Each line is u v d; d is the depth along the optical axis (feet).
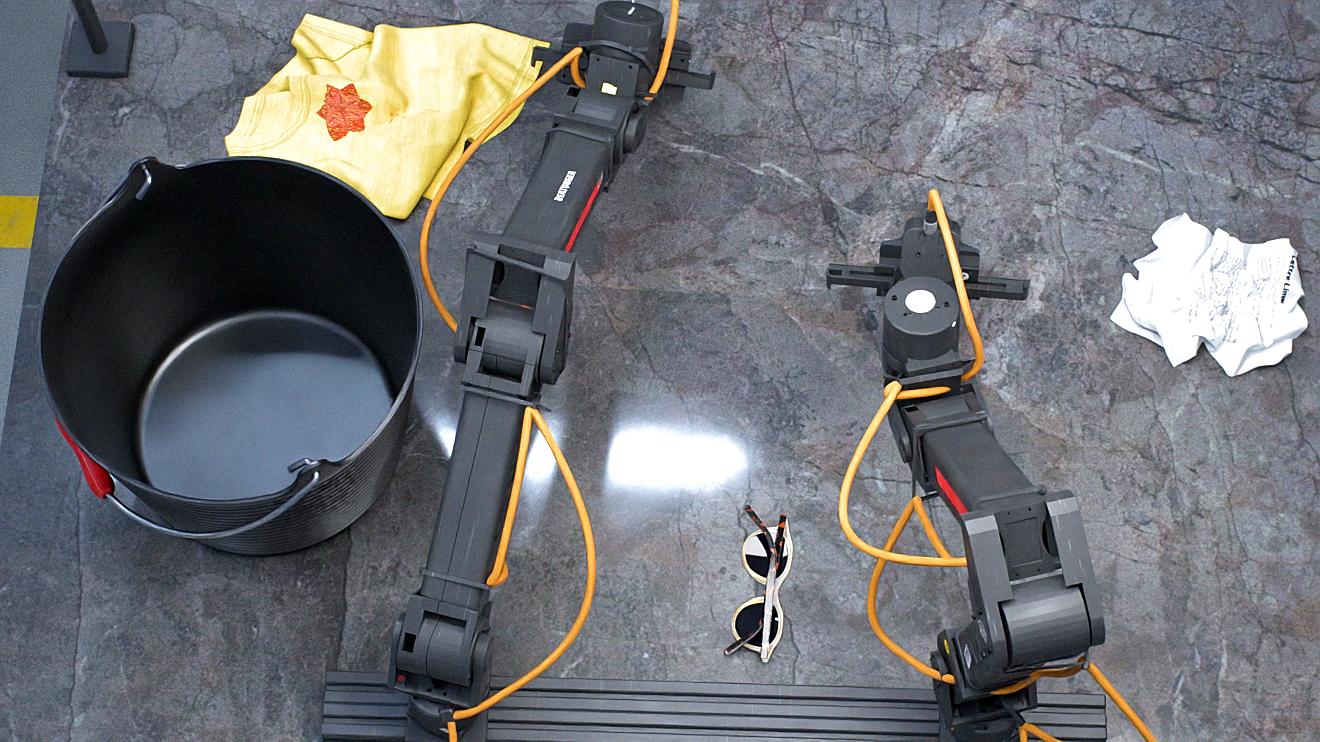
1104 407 8.230
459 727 7.632
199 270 8.173
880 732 7.699
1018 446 8.179
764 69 8.765
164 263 8.066
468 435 7.323
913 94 8.716
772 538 7.963
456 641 7.352
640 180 8.595
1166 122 8.656
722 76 8.756
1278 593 7.963
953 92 8.717
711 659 7.902
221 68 8.799
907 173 8.591
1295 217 8.501
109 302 7.959
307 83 8.661
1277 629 7.915
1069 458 8.159
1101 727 7.694
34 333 8.395
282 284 8.295
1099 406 8.231
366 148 8.601
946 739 7.663
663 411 8.247
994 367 8.293
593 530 8.083
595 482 8.150
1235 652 7.886
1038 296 8.396
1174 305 8.210
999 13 8.843
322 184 7.813
